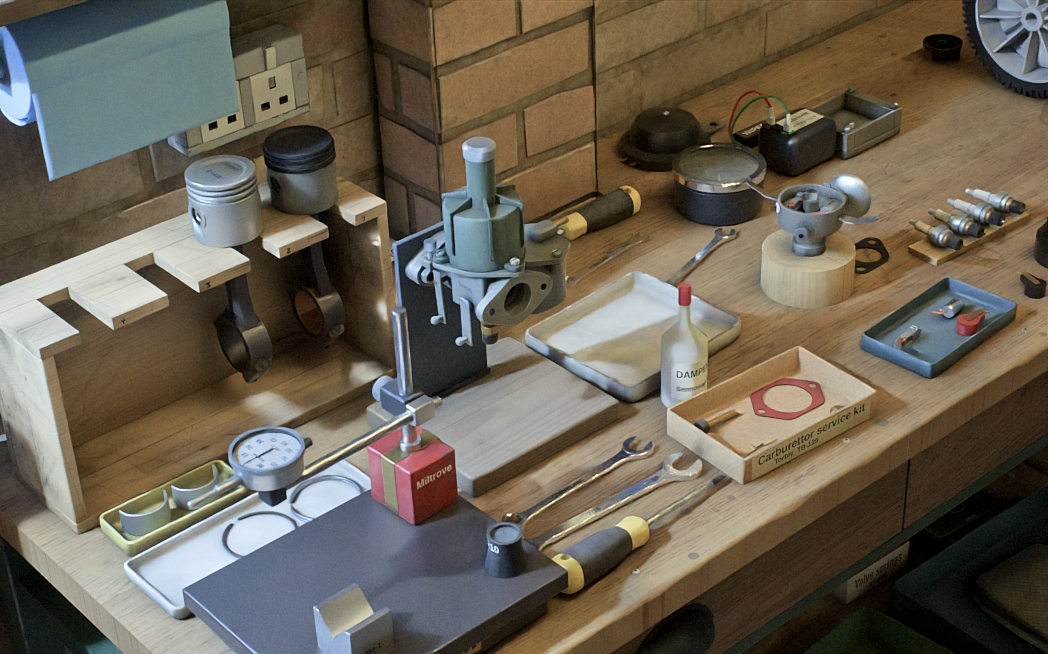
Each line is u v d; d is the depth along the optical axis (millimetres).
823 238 1881
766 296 1895
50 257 1769
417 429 1543
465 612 1426
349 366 1792
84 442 1699
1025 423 1916
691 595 1543
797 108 2151
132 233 1822
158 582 1538
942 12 2505
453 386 1728
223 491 1362
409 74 1893
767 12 2353
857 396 1714
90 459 1677
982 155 2142
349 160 1972
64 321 1533
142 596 1529
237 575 1476
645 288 1906
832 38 2448
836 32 2468
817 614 2534
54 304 1617
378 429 1459
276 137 1677
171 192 1834
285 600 1447
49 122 1560
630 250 1988
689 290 1669
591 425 1692
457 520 1524
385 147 1984
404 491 1508
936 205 2045
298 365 1797
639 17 2193
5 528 1646
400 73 1906
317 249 1723
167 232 1658
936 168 2120
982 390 1746
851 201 1886
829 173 2121
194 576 1543
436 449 1517
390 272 1731
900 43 2424
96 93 1580
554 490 1628
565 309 1848
